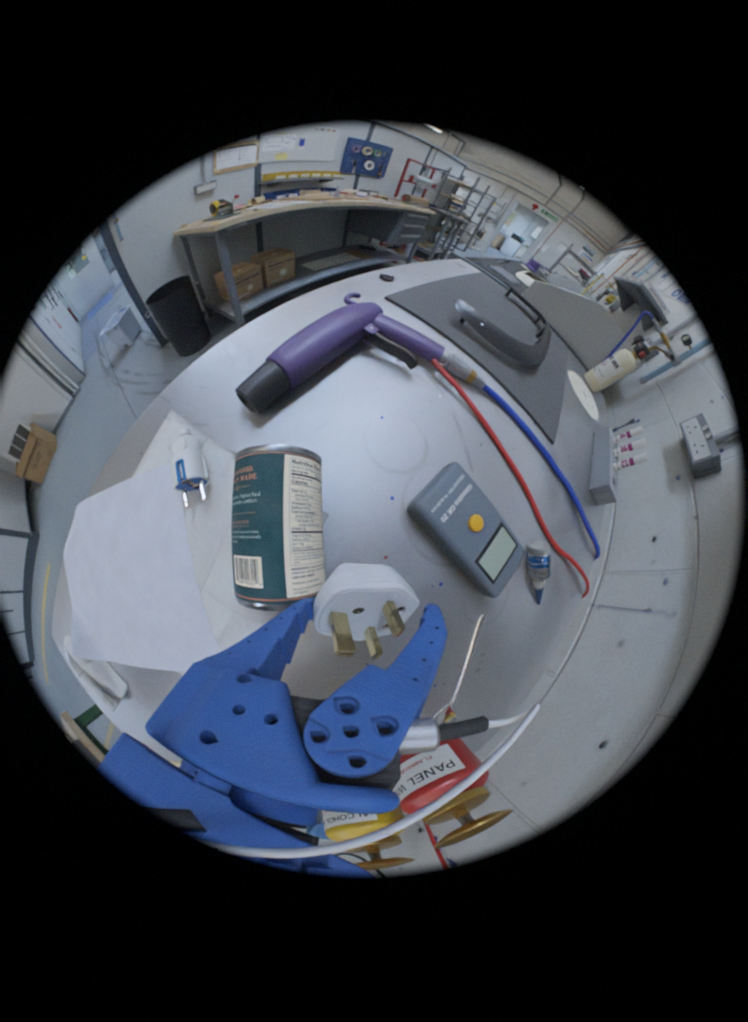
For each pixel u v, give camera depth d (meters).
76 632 0.081
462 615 0.199
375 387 0.225
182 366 1.057
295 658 0.165
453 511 0.187
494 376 0.264
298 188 0.462
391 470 0.211
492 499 0.228
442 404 0.238
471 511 0.191
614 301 0.392
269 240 0.895
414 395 0.232
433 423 0.230
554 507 0.250
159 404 0.177
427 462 0.220
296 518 0.129
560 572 0.236
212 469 0.180
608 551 0.273
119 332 0.764
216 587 0.163
